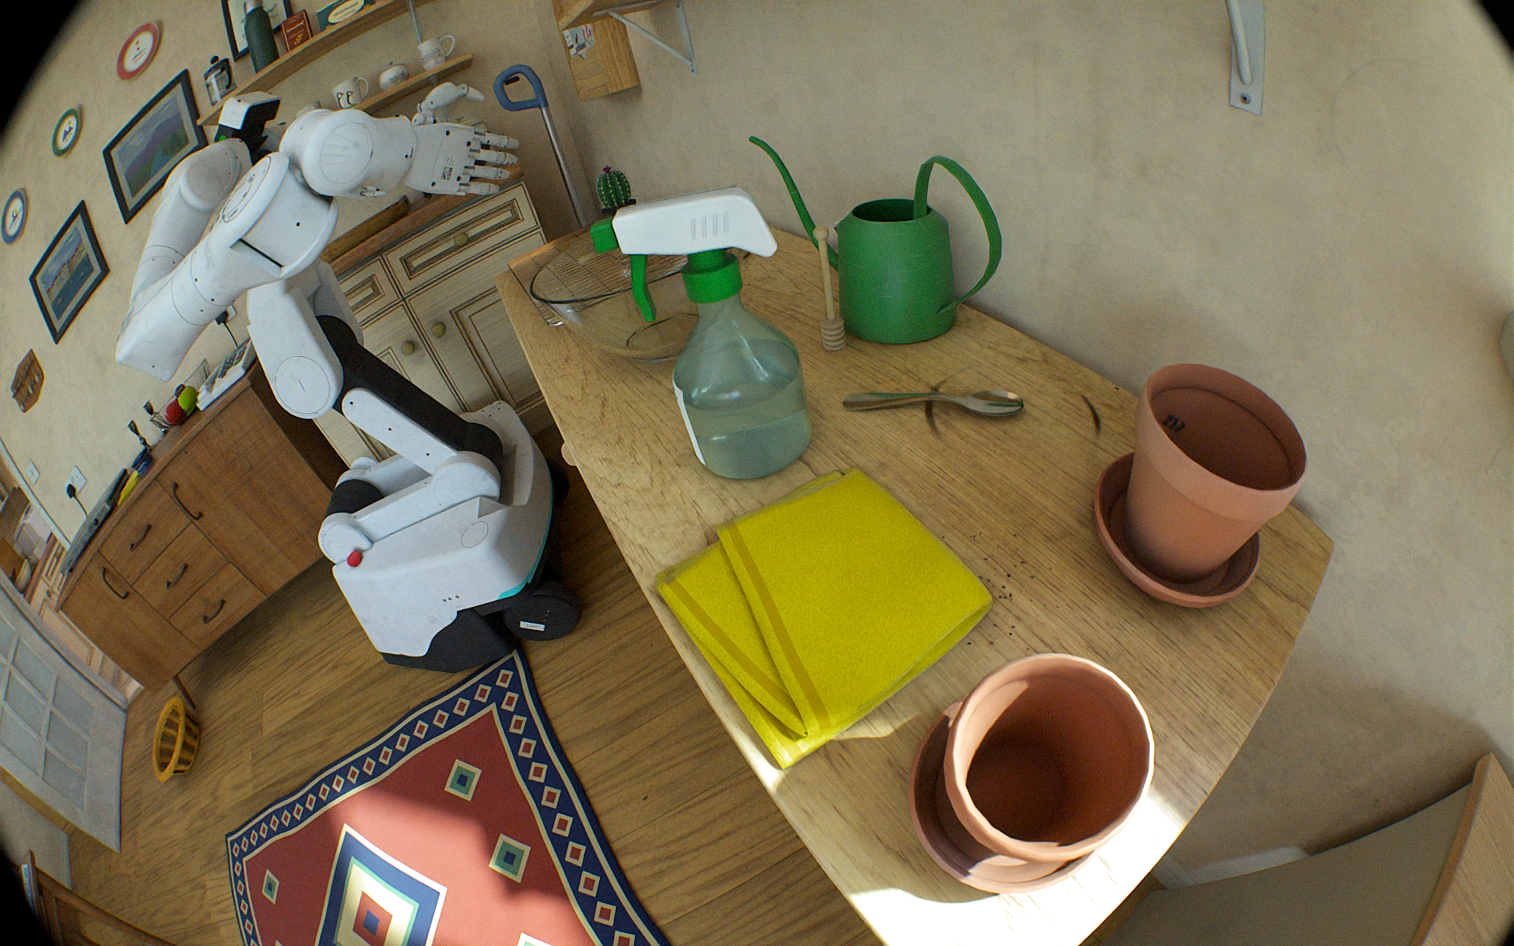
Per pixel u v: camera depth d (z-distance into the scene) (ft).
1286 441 0.632
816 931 2.283
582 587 4.226
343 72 2.742
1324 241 0.574
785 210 2.271
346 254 2.938
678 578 0.993
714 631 0.901
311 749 3.309
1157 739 0.646
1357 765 0.784
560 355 1.775
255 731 3.432
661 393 1.481
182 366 3.083
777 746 0.760
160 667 3.001
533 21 3.528
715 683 0.868
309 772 3.141
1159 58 0.656
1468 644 0.412
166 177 1.922
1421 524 0.549
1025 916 0.524
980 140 1.219
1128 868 0.526
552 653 3.821
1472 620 0.404
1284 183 0.591
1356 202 0.460
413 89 3.181
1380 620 0.700
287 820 2.748
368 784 3.066
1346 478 0.734
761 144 1.557
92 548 1.995
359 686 3.771
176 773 2.752
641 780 3.061
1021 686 0.582
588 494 4.991
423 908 2.385
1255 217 0.697
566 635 3.920
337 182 0.939
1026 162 1.143
